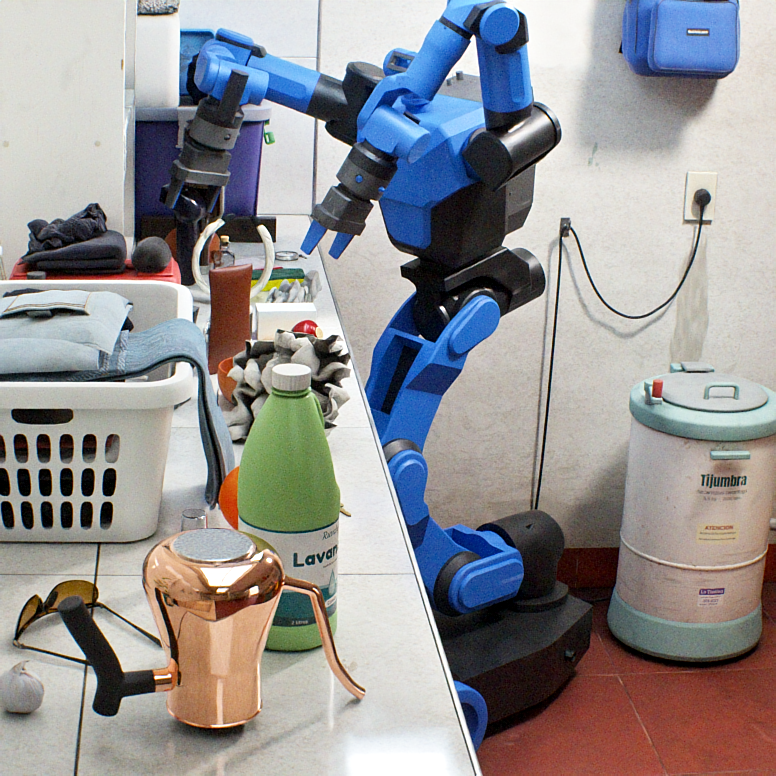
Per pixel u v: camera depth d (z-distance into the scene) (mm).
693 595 3822
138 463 2051
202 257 3342
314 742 1659
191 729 1671
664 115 3919
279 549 1800
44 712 1684
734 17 3655
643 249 4014
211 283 2703
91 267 2802
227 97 3087
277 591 1622
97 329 2080
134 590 1972
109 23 2850
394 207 3301
